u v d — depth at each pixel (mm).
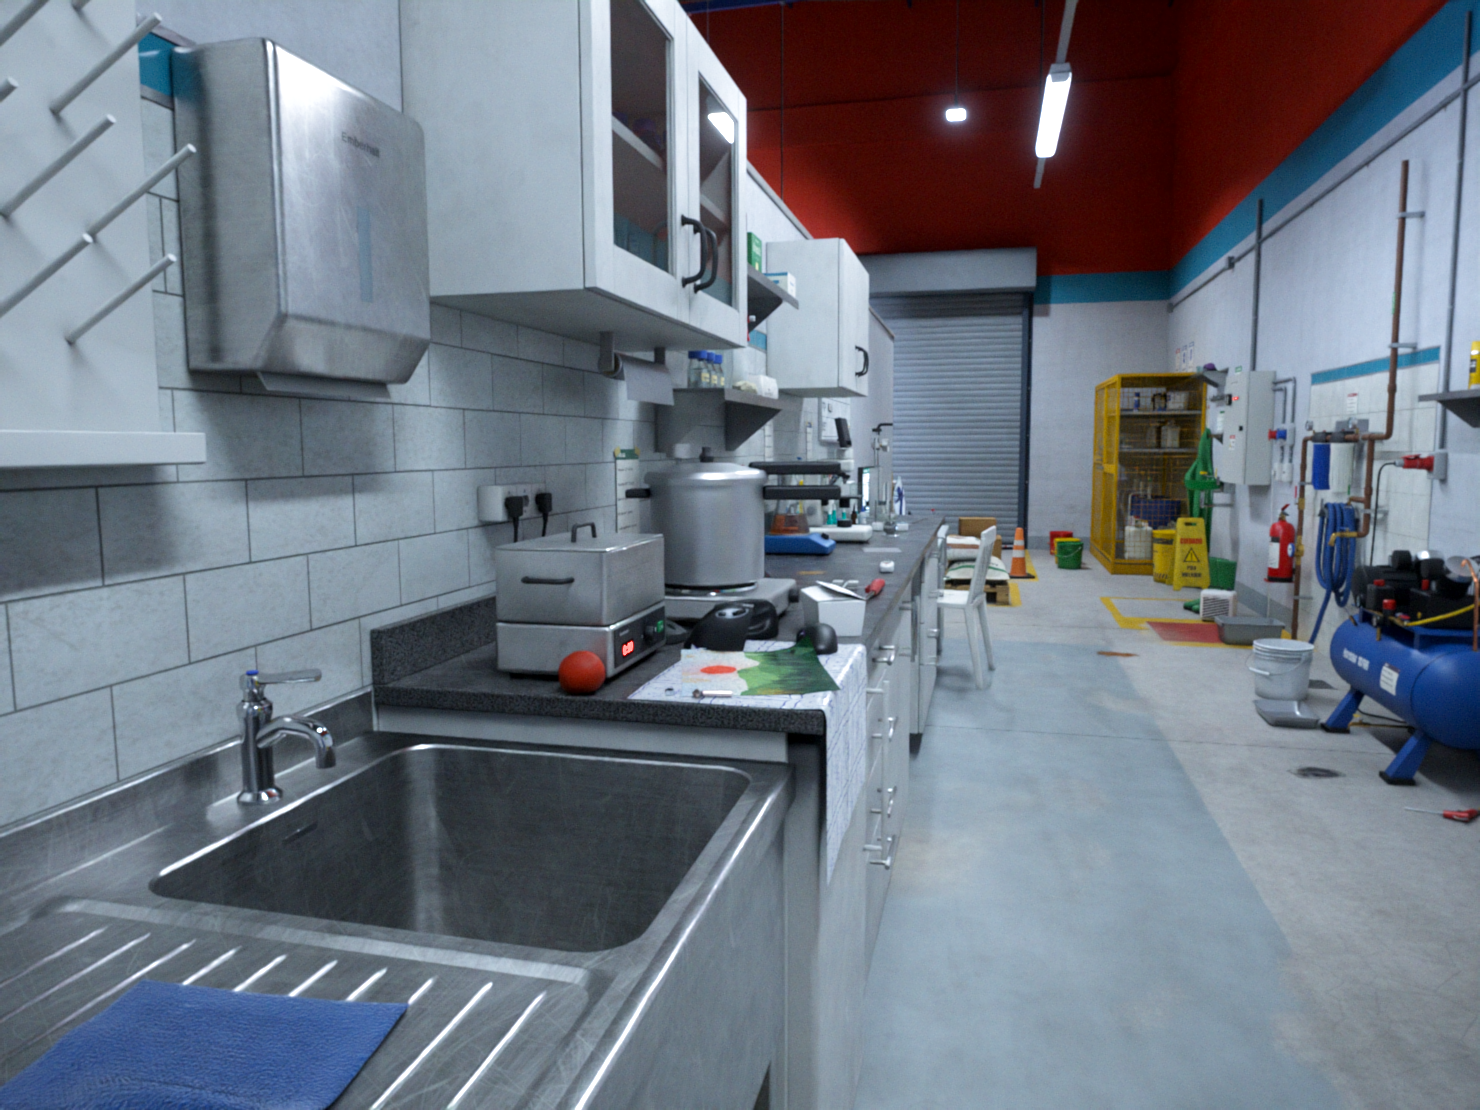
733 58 11812
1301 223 6264
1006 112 11063
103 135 931
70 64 895
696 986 830
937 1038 2026
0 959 764
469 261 1423
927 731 4212
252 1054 636
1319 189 5927
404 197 1214
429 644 1489
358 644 1355
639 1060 675
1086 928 2485
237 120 1000
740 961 983
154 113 1004
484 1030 672
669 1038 760
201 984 729
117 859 937
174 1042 651
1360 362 5214
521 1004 703
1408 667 3507
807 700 1280
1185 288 9989
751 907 1026
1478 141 3977
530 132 1380
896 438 11739
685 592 1827
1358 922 2504
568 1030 671
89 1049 641
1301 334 6225
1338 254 5581
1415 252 4560
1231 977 2250
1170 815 3241
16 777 874
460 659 1544
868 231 11636
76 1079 612
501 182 1398
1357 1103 1813
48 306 880
